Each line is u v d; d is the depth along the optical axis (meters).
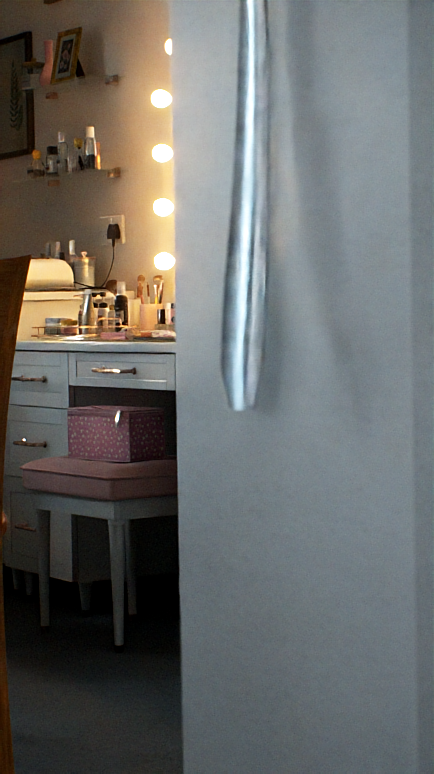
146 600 5.241
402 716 1.293
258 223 1.400
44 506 4.682
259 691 1.448
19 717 3.751
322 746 1.378
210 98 1.476
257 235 1.400
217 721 1.504
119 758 3.390
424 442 1.132
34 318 5.345
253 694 1.456
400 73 1.267
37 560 5.090
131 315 5.354
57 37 5.712
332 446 1.352
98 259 5.703
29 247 6.105
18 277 3.077
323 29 1.342
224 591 1.487
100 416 4.570
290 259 1.389
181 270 1.525
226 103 1.456
